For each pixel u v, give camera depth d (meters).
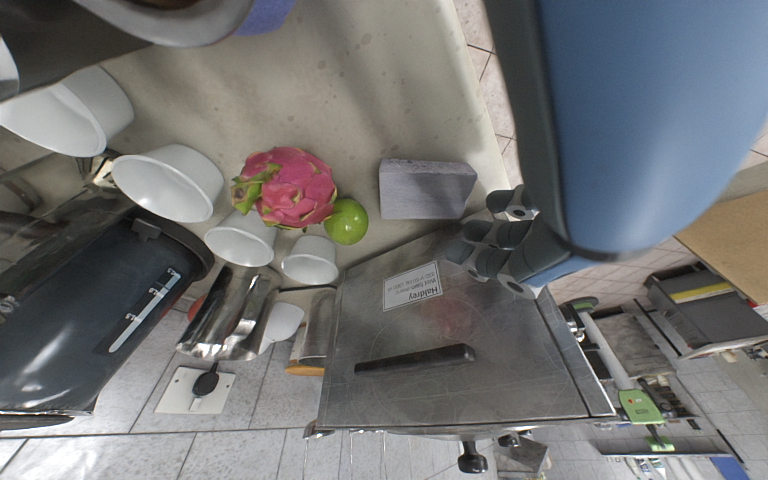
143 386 0.348
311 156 0.181
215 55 0.154
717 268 1.065
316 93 0.177
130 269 0.236
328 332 0.385
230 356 0.338
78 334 0.194
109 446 0.297
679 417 2.337
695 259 2.118
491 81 0.900
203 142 0.203
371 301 0.278
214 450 0.388
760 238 1.042
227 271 0.332
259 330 0.317
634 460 2.427
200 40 0.078
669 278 2.211
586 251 0.068
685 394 2.479
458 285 0.221
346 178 0.243
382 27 0.147
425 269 0.257
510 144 1.122
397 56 0.161
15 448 0.241
